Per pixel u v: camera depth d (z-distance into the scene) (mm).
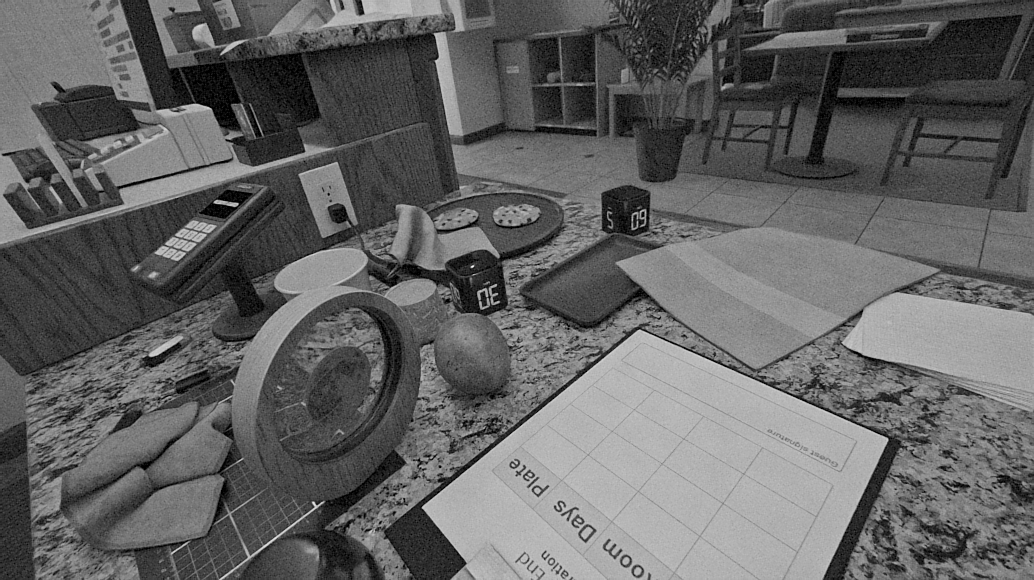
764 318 472
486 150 4339
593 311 522
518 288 593
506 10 4540
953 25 3333
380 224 854
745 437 350
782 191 2628
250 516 347
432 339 511
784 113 4135
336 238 797
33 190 553
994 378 365
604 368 435
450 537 310
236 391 277
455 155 4322
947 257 1850
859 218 2229
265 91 1010
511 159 3953
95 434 452
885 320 440
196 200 632
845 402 373
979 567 263
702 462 336
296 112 1068
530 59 4350
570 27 4400
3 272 520
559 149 4041
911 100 2272
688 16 2380
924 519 288
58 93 1290
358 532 327
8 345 540
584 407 396
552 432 377
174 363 542
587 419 384
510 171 3647
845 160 2874
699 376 411
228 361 532
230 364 526
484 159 4065
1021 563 262
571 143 4170
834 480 312
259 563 257
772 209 2438
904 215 2198
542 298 559
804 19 3883
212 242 509
